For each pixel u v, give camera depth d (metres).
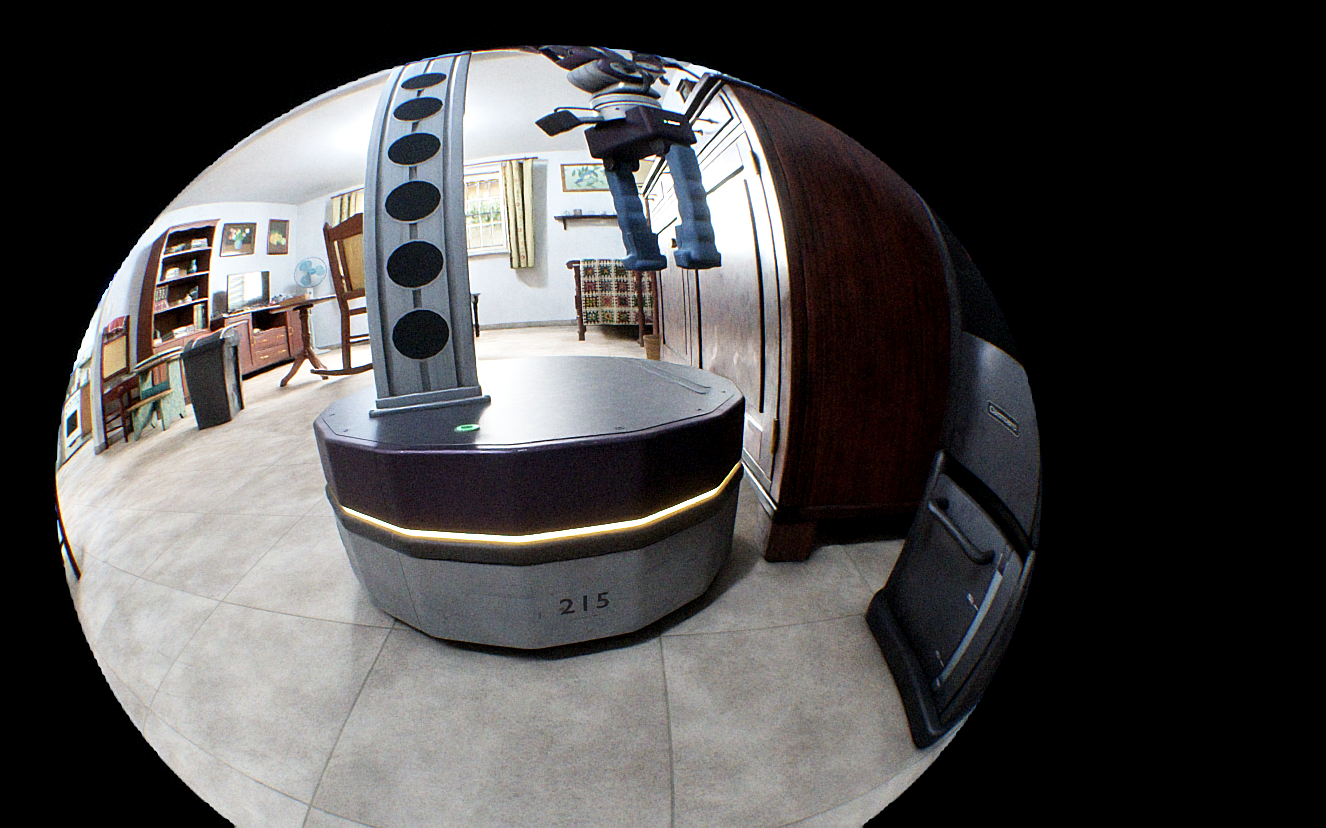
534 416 0.450
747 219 0.529
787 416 0.533
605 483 0.393
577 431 0.398
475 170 3.891
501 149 3.541
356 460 0.420
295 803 0.262
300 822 0.236
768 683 0.411
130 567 0.632
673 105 1.829
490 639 0.463
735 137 0.421
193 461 1.292
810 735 0.327
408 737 0.378
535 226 4.200
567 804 0.302
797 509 0.576
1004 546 0.208
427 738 0.378
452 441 0.394
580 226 4.166
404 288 0.451
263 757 0.313
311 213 4.124
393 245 0.427
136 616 0.488
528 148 3.574
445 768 0.343
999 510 0.241
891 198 0.335
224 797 0.217
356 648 0.502
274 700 0.401
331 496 0.525
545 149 3.641
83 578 0.533
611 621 0.460
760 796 0.272
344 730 0.377
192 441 1.584
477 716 0.409
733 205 0.568
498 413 0.469
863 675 0.382
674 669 0.455
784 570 0.599
